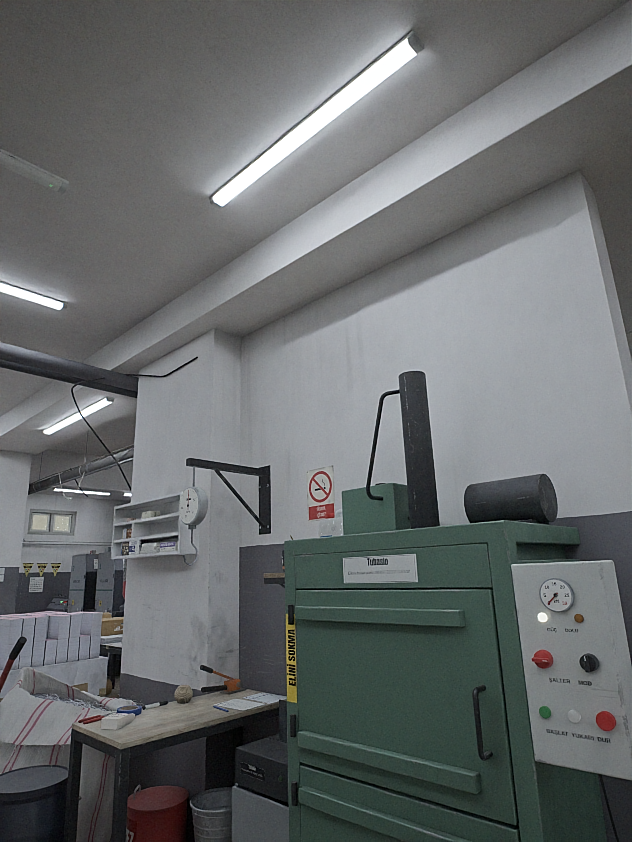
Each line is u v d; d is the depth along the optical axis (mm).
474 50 1892
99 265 3134
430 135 2229
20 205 2603
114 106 2073
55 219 2717
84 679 3593
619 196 2679
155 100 2054
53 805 2252
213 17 1749
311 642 1858
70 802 2203
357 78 1975
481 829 1348
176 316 3483
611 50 1739
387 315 2715
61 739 2597
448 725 1461
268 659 2859
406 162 2298
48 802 2241
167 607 3229
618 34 1732
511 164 2107
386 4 1726
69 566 11480
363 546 1783
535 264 2200
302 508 2887
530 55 1916
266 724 2782
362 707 1664
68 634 3611
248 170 2396
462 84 2028
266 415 3246
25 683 2978
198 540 3116
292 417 3078
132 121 2146
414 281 2632
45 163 2345
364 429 2684
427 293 2563
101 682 3683
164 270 3211
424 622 1537
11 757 2589
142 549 3324
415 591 1610
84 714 2789
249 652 2972
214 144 2279
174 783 2880
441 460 2343
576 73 1813
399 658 1606
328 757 1719
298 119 2166
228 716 2371
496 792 1340
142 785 3082
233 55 1884
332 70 1955
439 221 2446
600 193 2286
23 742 2597
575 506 1921
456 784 1385
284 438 3093
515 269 2260
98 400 4744
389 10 1746
